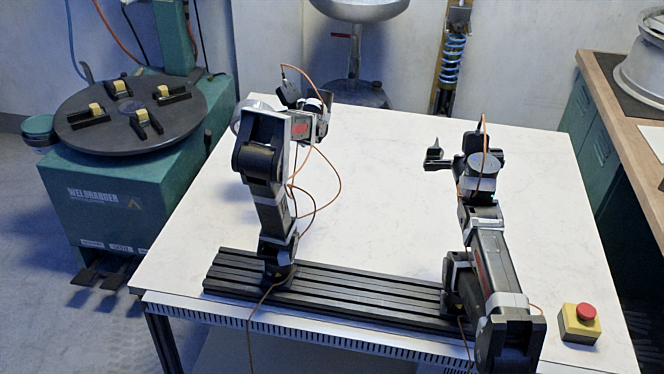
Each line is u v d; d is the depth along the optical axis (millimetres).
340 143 1651
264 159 857
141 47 2389
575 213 1434
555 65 2244
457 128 1748
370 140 1671
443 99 2194
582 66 2053
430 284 1163
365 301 1119
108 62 2621
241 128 876
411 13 2203
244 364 1702
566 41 2170
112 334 2034
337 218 1379
